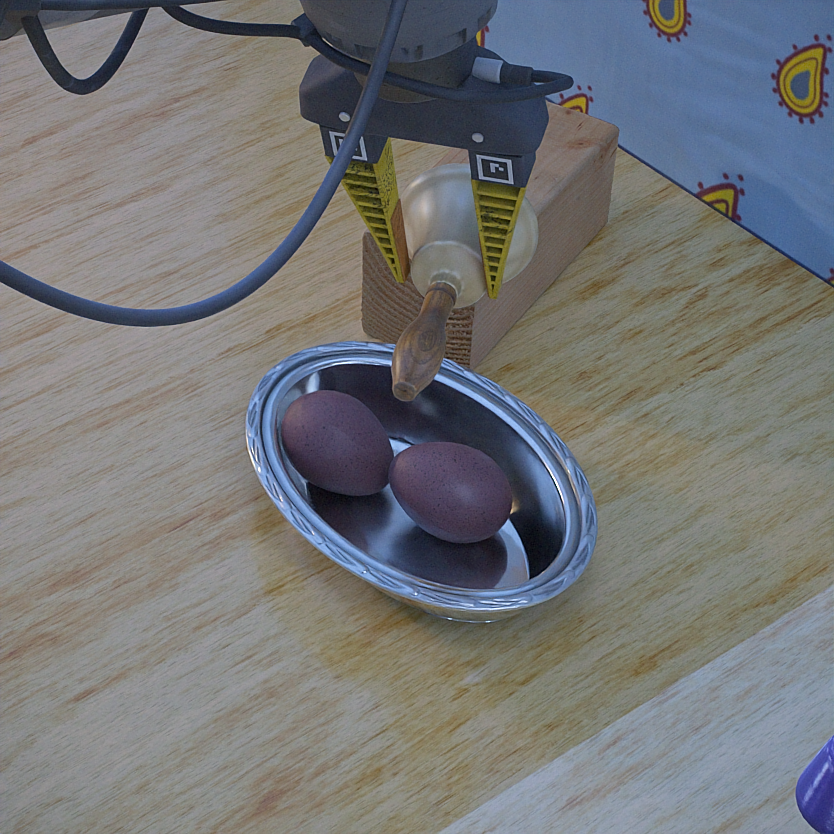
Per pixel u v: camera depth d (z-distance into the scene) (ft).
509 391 4.339
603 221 4.770
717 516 4.069
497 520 3.905
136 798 3.497
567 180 4.445
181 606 3.838
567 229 4.563
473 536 3.908
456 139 3.161
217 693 3.680
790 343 4.492
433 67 3.007
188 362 4.378
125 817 3.466
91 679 3.695
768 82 4.531
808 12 4.342
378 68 2.358
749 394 4.356
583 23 4.957
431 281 3.515
